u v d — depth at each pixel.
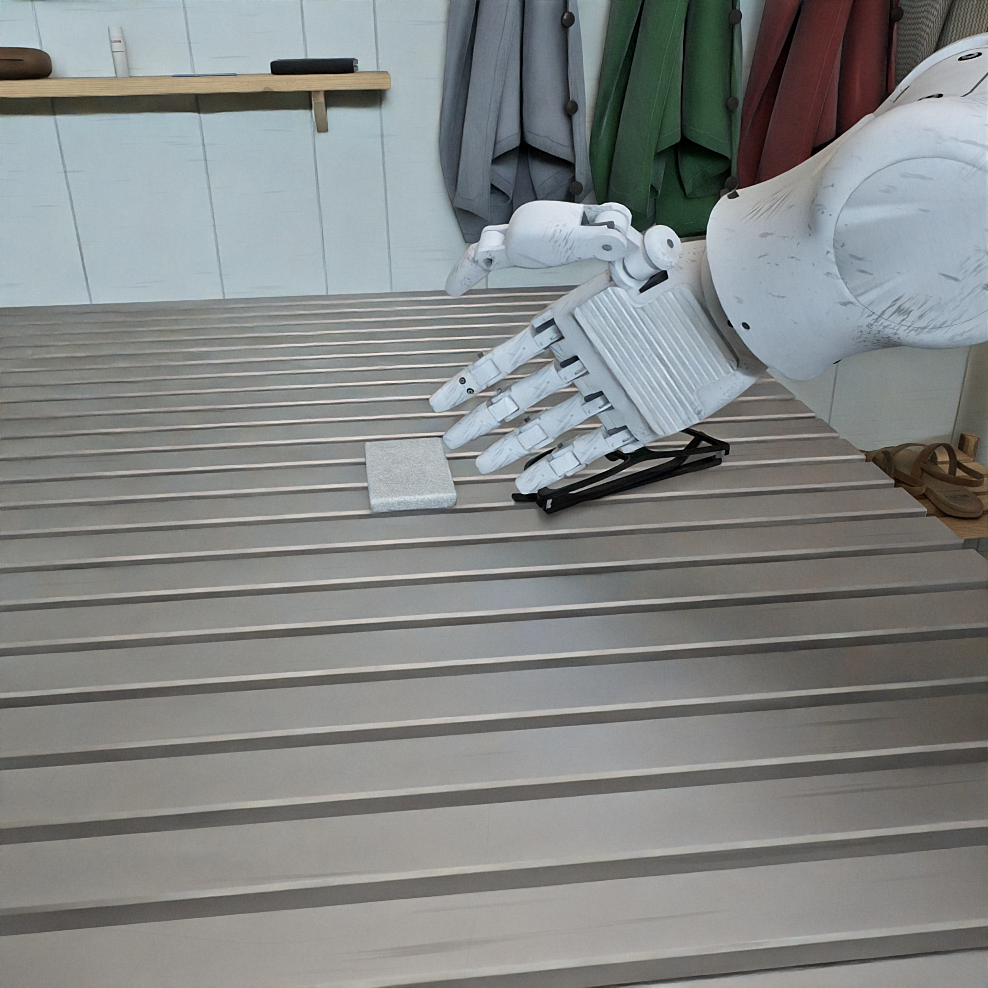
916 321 0.303
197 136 1.395
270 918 0.295
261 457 0.621
